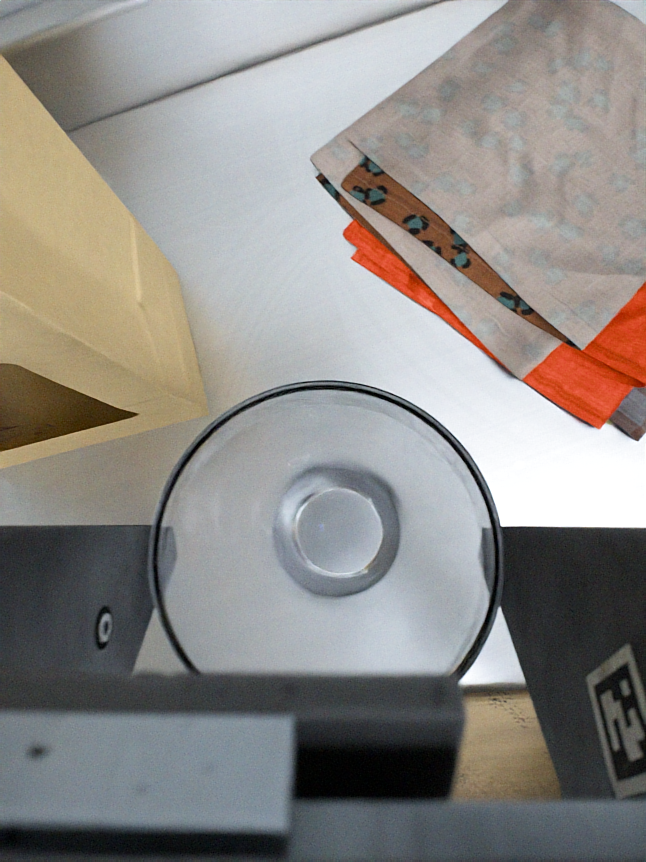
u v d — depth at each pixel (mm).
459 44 318
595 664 92
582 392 289
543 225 290
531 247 289
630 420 288
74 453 305
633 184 290
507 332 293
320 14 310
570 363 291
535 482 292
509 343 292
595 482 291
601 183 291
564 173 293
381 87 321
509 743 268
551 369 293
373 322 306
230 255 314
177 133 324
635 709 79
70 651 96
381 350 304
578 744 98
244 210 316
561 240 288
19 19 270
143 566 135
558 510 290
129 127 326
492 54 312
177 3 276
